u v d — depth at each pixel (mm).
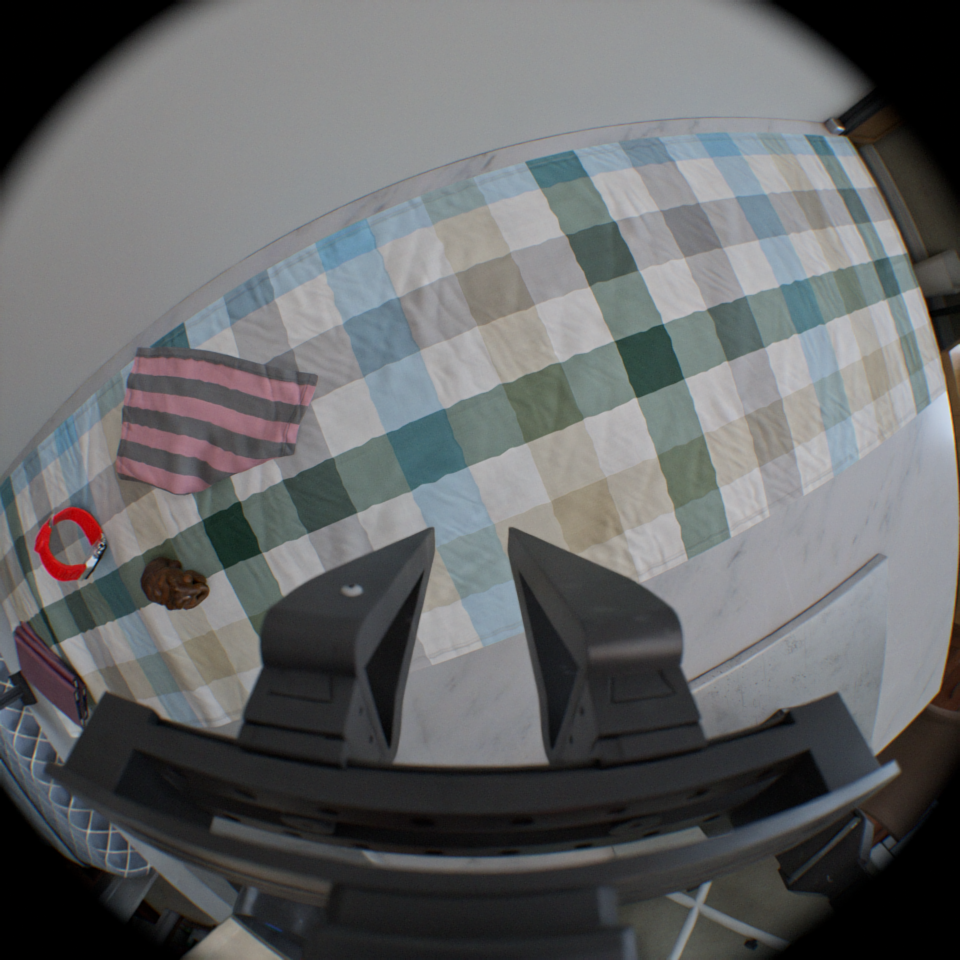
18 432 275
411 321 298
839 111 227
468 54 163
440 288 295
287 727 57
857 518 314
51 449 308
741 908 864
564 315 297
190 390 299
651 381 301
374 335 299
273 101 148
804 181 274
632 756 54
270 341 299
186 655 325
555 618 88
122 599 325
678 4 121
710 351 298
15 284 135
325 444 308
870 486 310
